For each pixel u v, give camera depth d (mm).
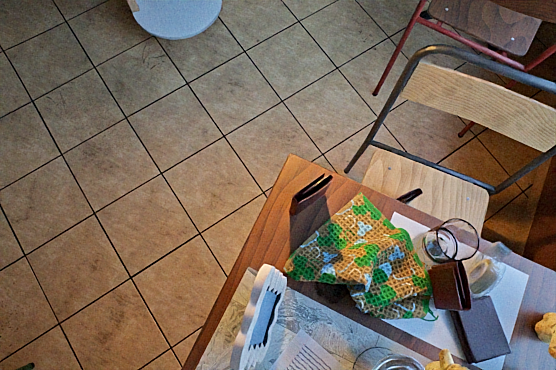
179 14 1680
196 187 1581
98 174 1586
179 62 1744
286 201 803
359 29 1819
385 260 744
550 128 885
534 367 724
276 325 732
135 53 1752
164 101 1687
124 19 1803
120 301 1448
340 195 810
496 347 710
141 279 1472
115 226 1527
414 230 792
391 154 1152
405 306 731
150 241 1514
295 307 742
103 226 1526
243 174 1602
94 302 1445
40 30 1776
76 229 1520
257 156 1626
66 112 1661
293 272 743
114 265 1485
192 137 1643
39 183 1569
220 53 1763
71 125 1645
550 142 916
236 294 746
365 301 717
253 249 773
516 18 1306
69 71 1718
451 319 744
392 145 1655
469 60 809
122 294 1455
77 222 1528
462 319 722
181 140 1637
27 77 1705
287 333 729
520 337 738
